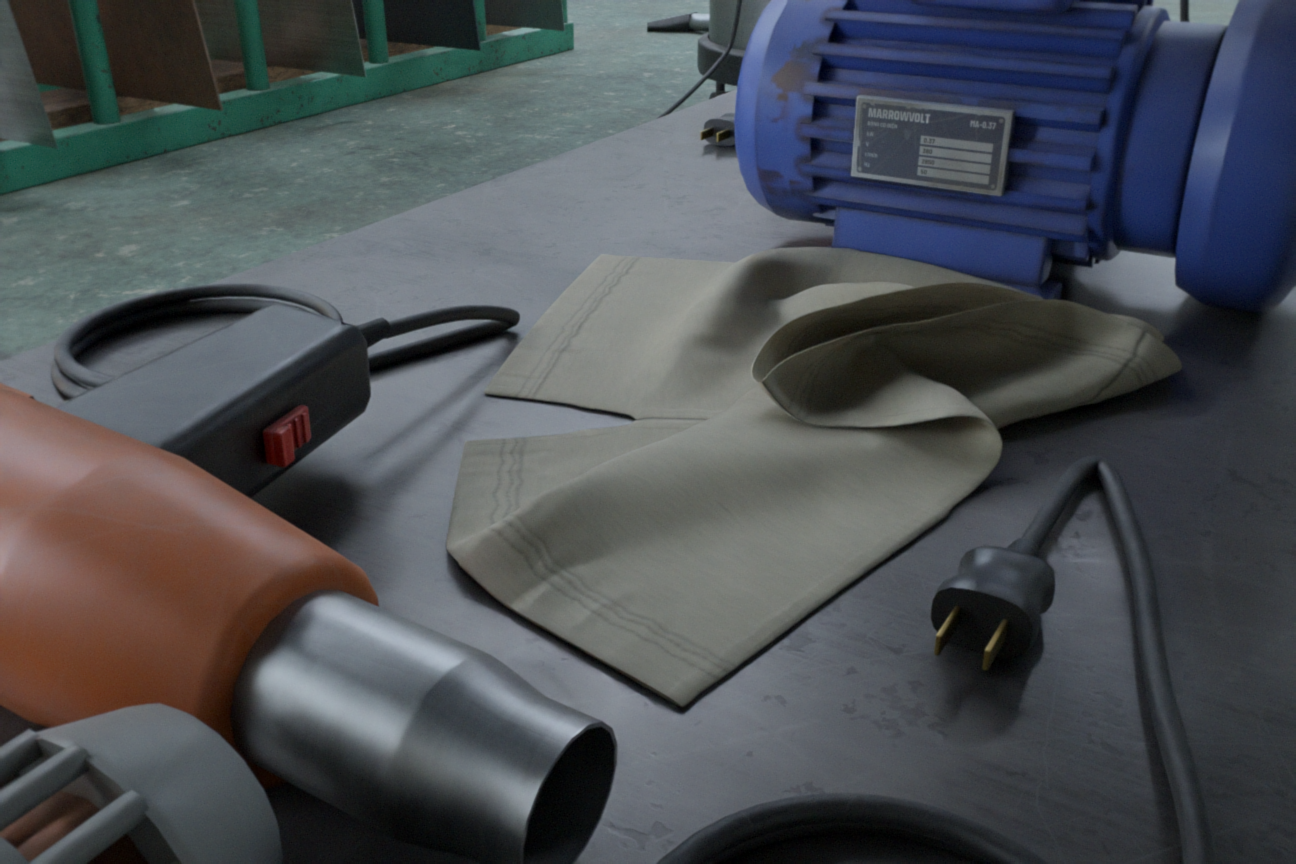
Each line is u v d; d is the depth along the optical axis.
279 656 0.252
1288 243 0.480
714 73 1.640
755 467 0.395
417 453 0.429
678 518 0.375
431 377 0.489
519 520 0.357
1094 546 0.371
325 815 0.271
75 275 1.132
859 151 0.556
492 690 0.242
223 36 1.803
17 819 0.197
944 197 0.561
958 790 0.277
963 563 0.340
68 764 0.204
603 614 0.336
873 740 0.293
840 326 0.484
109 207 1.337
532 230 0.667
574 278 0.595
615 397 0.465
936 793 0.276
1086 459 0.406
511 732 0.234
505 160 1.517
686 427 0.441
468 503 0.392
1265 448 0.429
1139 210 0.518
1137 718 0.299
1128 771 0.282
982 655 0.322
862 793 0.276
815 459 0.402
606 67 2.107
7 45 1.275
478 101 1.849
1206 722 0.298
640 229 0.668
